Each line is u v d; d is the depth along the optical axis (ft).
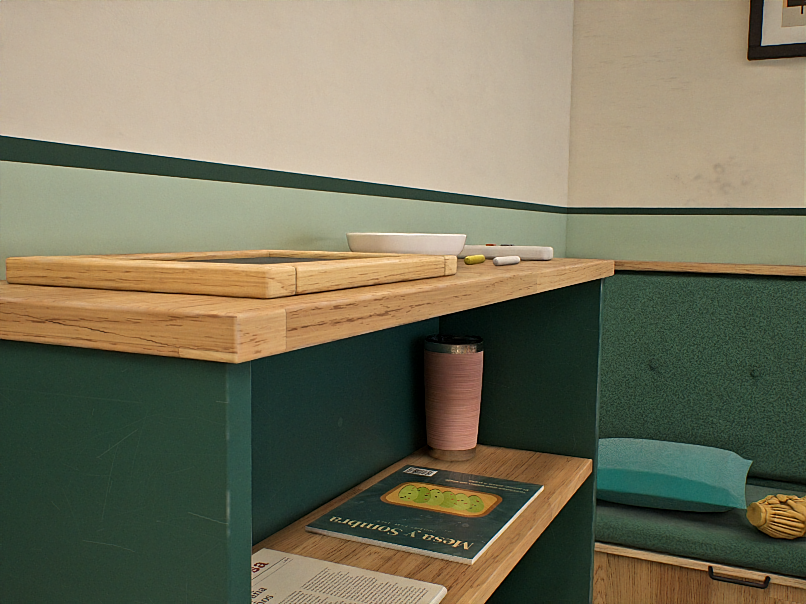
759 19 5.956
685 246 6.370
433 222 4.209
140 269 1.593
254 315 1.264
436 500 3.261
